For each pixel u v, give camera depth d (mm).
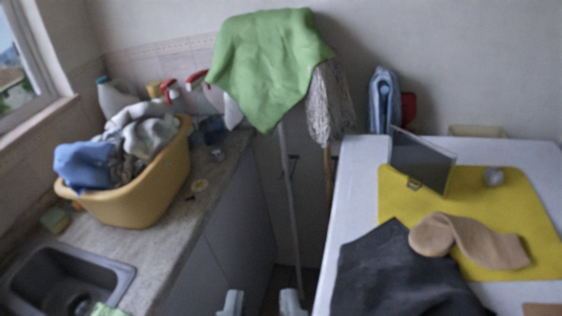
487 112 848
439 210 581
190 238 704
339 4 786
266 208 1358
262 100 858
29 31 823
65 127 933
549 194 547
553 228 471
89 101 1035
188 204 803
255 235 1226
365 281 463
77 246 711
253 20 790
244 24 796
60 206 876
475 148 733
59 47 880
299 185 1246
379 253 518
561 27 622
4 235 691
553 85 723
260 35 796
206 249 835
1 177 698
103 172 641
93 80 1045
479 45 738
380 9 764
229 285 982
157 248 681
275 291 1510
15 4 750
